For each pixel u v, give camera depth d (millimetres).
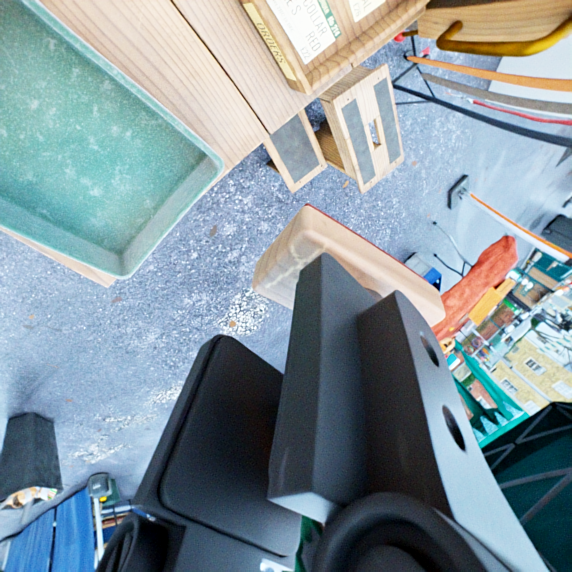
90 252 301
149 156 287
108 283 370
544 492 2552
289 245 69
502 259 1822
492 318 9538
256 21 230
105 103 236
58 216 282
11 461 1434
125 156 276
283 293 80
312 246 67
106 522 3801
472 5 266
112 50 213
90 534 2624
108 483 2830
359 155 876
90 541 2584
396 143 908
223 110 293
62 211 281
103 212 303
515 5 240
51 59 193
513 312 9171
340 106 735
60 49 191
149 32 215
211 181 291
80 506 2864
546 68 1302
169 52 234
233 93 285
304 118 966
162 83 251
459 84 814
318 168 1135
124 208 311
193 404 51
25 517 1454
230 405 54
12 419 1635
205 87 270
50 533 2915
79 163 259
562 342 6107
